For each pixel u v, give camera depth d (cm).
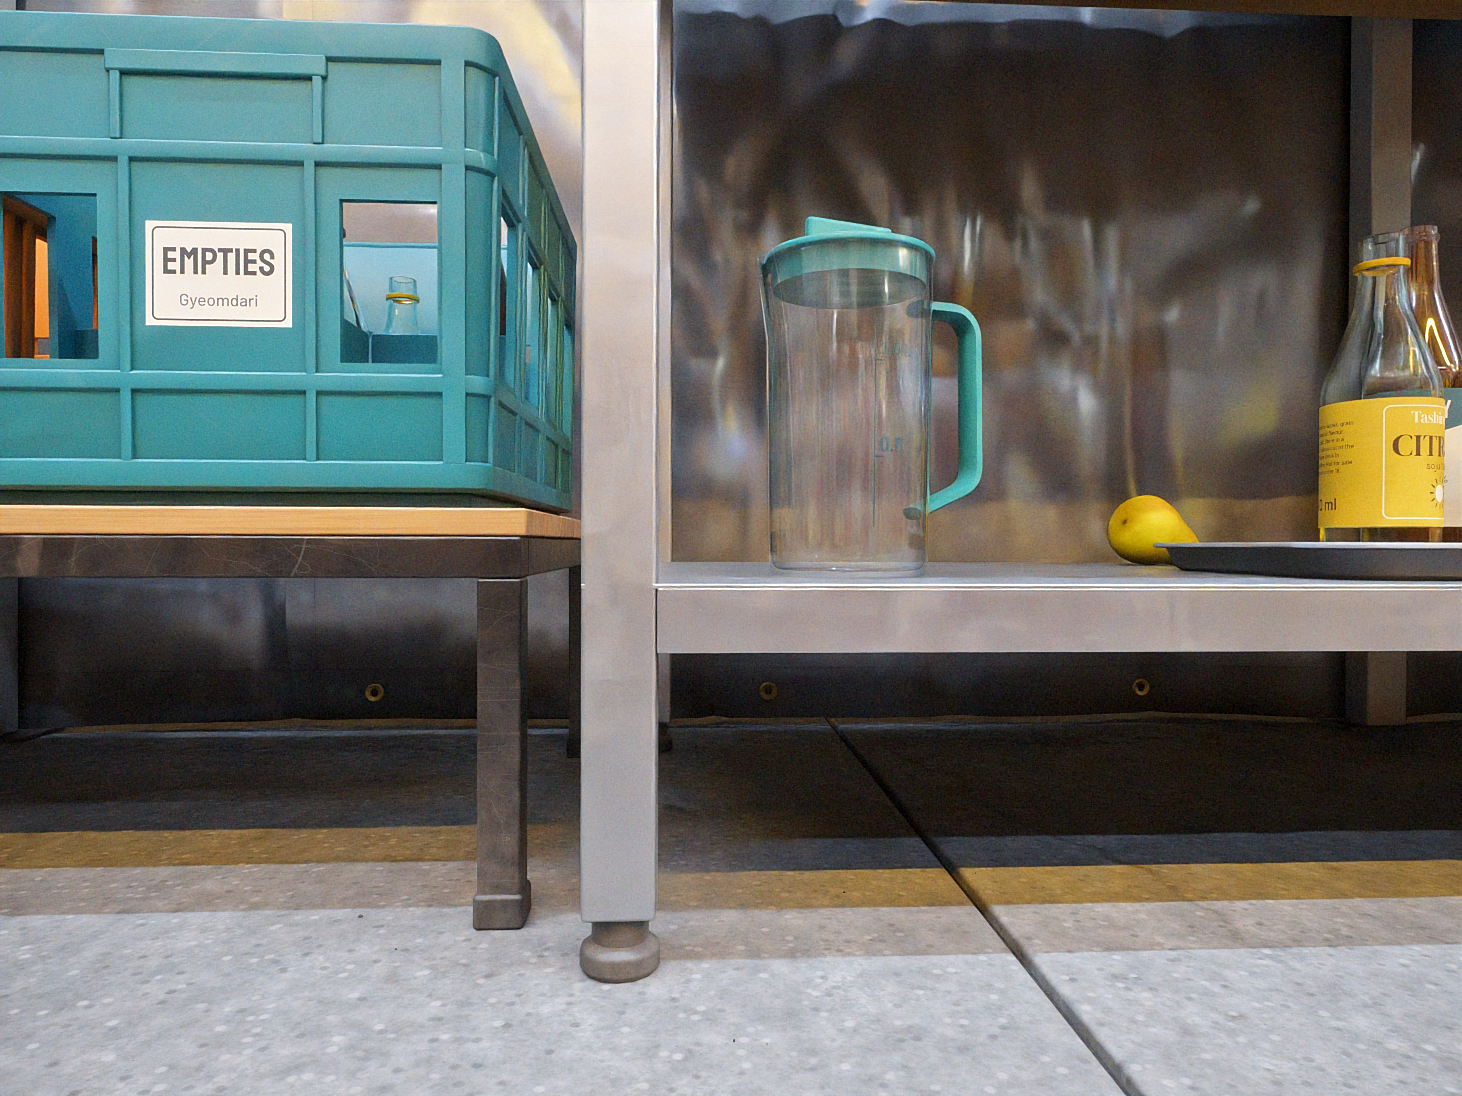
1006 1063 39.8
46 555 51.8
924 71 113.7
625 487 46.7
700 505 112.6
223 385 54.2
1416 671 116.7
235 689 110.0
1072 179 114.3
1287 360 115.4
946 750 100.0
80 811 76.5
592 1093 37.6
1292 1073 39.2
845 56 112.9
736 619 47.1
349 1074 38.9
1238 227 115.6
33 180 53.7
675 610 46.9
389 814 75.9
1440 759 96.8
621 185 46.6
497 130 56.4
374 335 65.0
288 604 109.4
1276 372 115.4
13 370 53.6
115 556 52.0
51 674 106.9
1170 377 115.4
